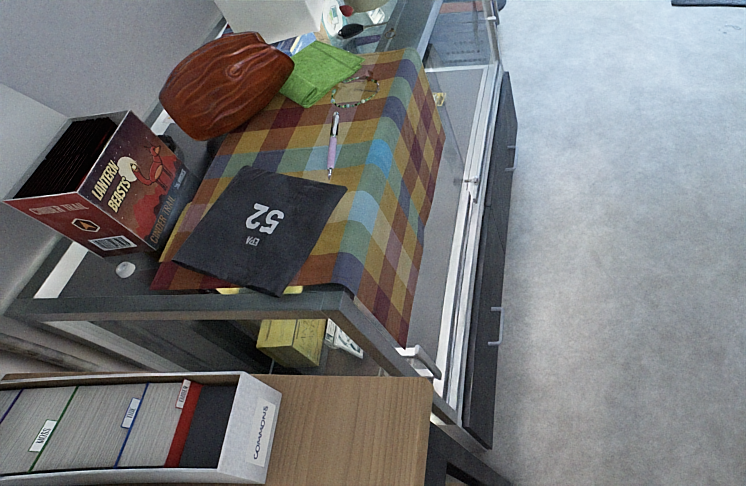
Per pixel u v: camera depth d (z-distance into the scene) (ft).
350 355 3.536
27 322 1.803
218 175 2.112
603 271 5.471
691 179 6.184
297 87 2.332
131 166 1.780
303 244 1.892
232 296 1.803
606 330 5.103
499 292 4.749
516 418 4.611
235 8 2.431
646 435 4.543
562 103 6.910
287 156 2.168
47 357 1.841
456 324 3.646
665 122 6.724
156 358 2.370
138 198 1.806
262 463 1.561
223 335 2.955
